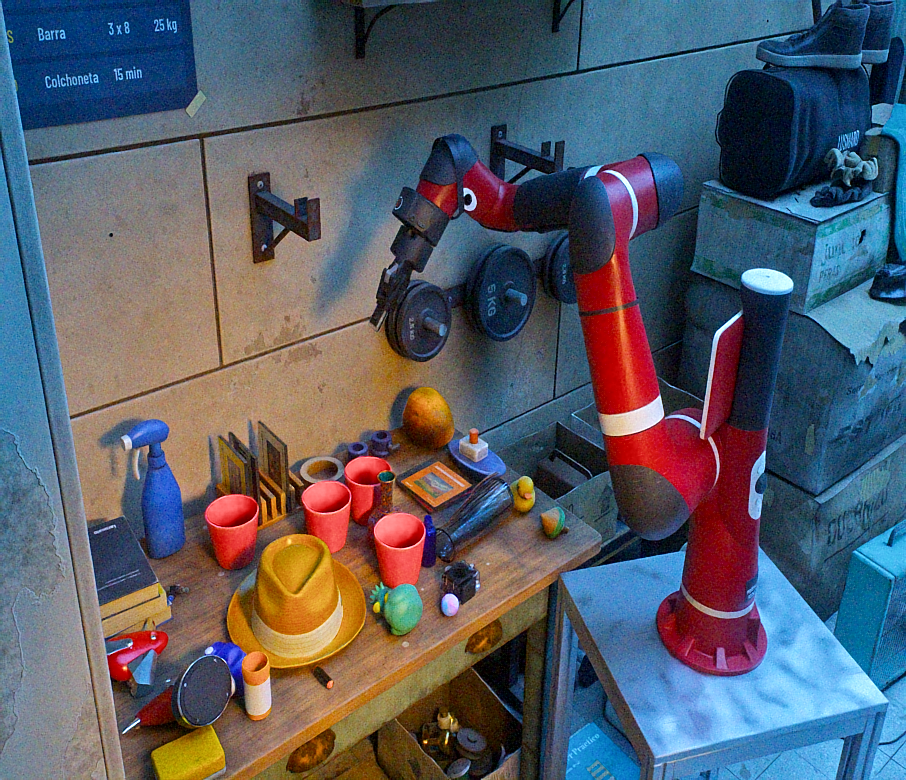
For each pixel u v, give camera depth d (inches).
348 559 73.82
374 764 95.30
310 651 64.72
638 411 56.29
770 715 62.14
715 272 109.28
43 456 41.21
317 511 75.98
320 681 62.95
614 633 68.15
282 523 77.53
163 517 71.93
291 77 74.10
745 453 60.92
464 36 84.53
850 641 104.09
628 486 57.66
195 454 78.94
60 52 62.17
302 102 75.44
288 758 61.99
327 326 84.17
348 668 64.01
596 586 72.47
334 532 73.20
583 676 105.27
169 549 73.21
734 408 60.31
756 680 64.73
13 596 42.33
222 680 58.91
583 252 55.53
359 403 89.69
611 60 98.80
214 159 71.83
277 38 72.28
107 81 64.72
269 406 82.58
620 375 55.96
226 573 72.02
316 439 87.44
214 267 74.76
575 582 72.79
